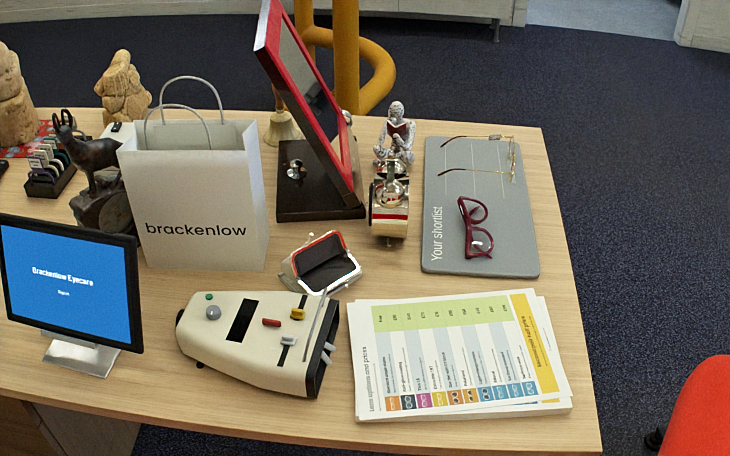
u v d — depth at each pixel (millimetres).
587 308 1934
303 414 831
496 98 2934
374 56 2393
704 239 2182
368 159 1282
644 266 2076
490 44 3401
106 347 902
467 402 826
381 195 1002
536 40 3469
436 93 2959
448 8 3284
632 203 2342
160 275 1027
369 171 1251
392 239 1100
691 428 1091
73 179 1232
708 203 2348
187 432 1589
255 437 820
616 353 1792
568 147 2629
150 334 930
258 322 875
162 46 3393
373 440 801
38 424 1079
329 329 935
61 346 898
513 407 819
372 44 2448
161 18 3719
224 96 2936
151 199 942
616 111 2879
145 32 3559
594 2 4019
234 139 968
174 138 968
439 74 3108
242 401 844
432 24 3596
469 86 3019
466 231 1096
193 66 3187
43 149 1177
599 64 3265
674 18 3903
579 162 2545
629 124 2792
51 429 1125
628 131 2744
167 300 985
